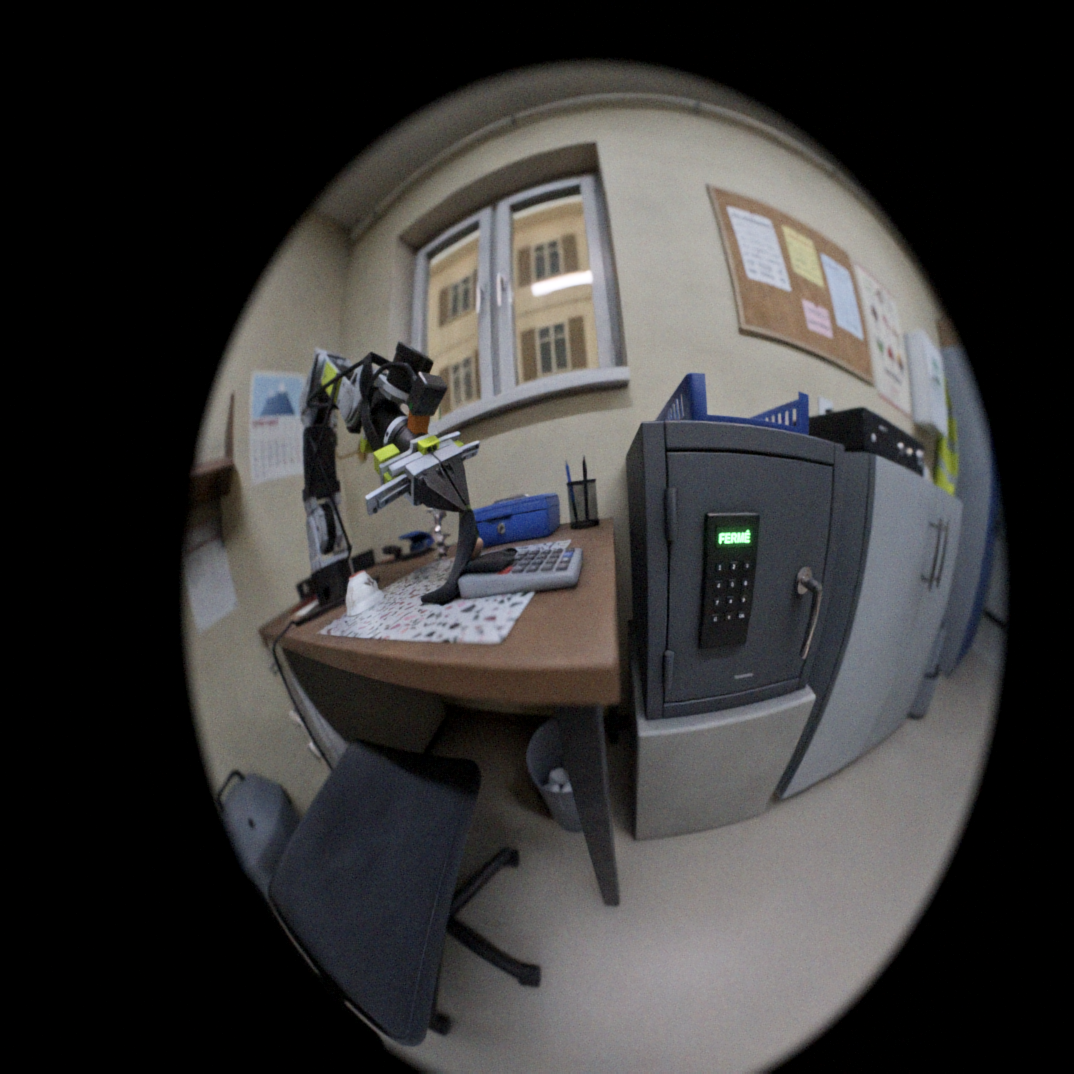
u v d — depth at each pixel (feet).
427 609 0.744
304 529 1.703
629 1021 0.538
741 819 1.719
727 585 1.090
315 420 0.682
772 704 1.287
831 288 1.000
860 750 1.429
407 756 1.183
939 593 0.755
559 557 0.915
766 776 1.477
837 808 1.313
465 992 0.594
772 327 1.445
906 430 1.261
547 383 1.837
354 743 1.179
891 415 1.310
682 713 1.391
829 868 0.912
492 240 1.659
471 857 1.698
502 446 2.166
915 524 0.697
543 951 1.041
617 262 1.482
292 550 1.512
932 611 0.830
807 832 1.324
